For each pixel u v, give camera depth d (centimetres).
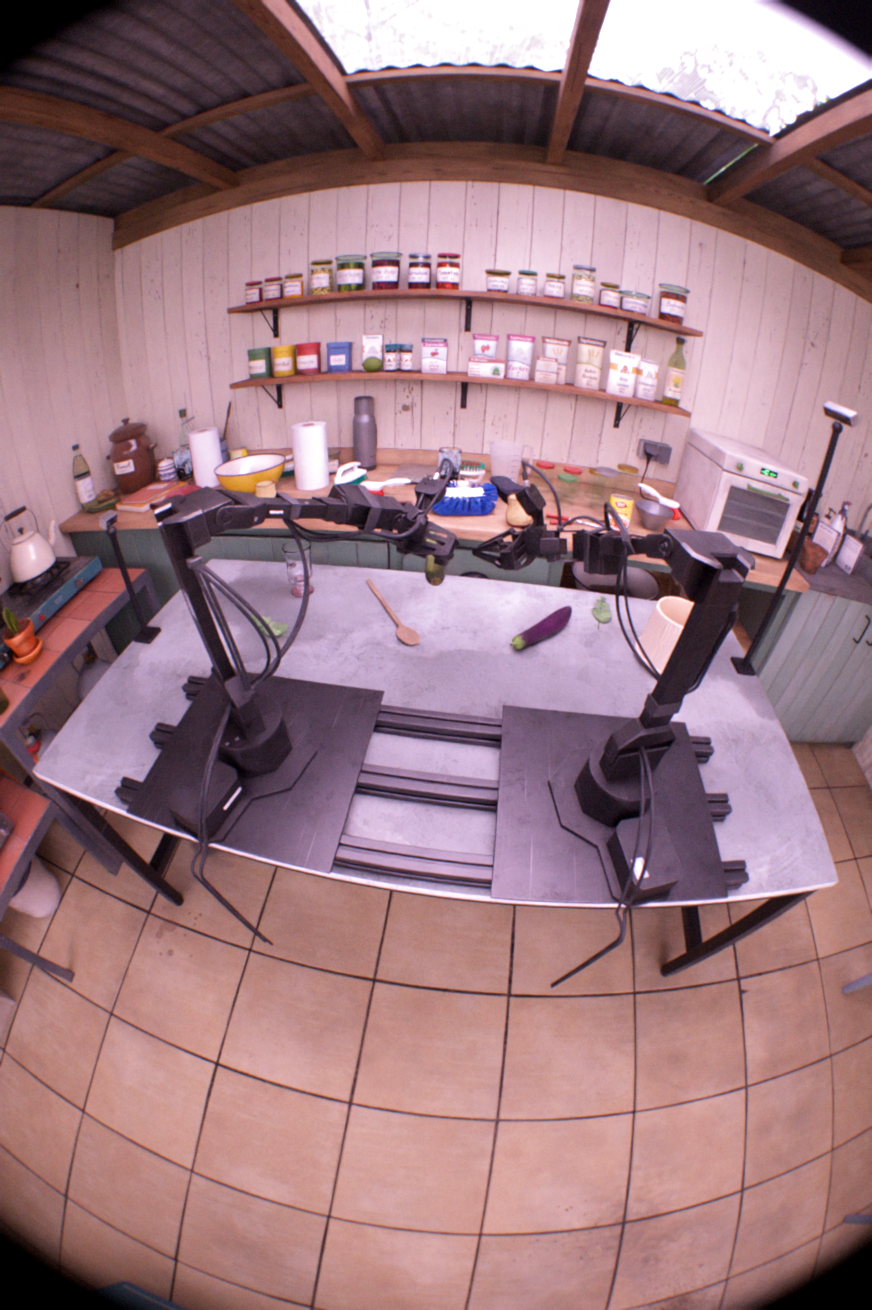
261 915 120.9
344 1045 91.3
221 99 46.9
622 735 58.2
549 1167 61.0
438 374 135.2
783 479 112.3
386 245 119.1
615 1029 94.3
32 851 84.1
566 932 121.1
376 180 99.8
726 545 43.5
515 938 120.2
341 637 107.1
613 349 135.7
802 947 103.1
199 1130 61.1
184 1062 77.5
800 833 65.2
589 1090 79.7
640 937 117.5
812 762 169.7
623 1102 75.0
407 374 135.6
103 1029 77.3
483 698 93.3
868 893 111.9
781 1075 68.3
